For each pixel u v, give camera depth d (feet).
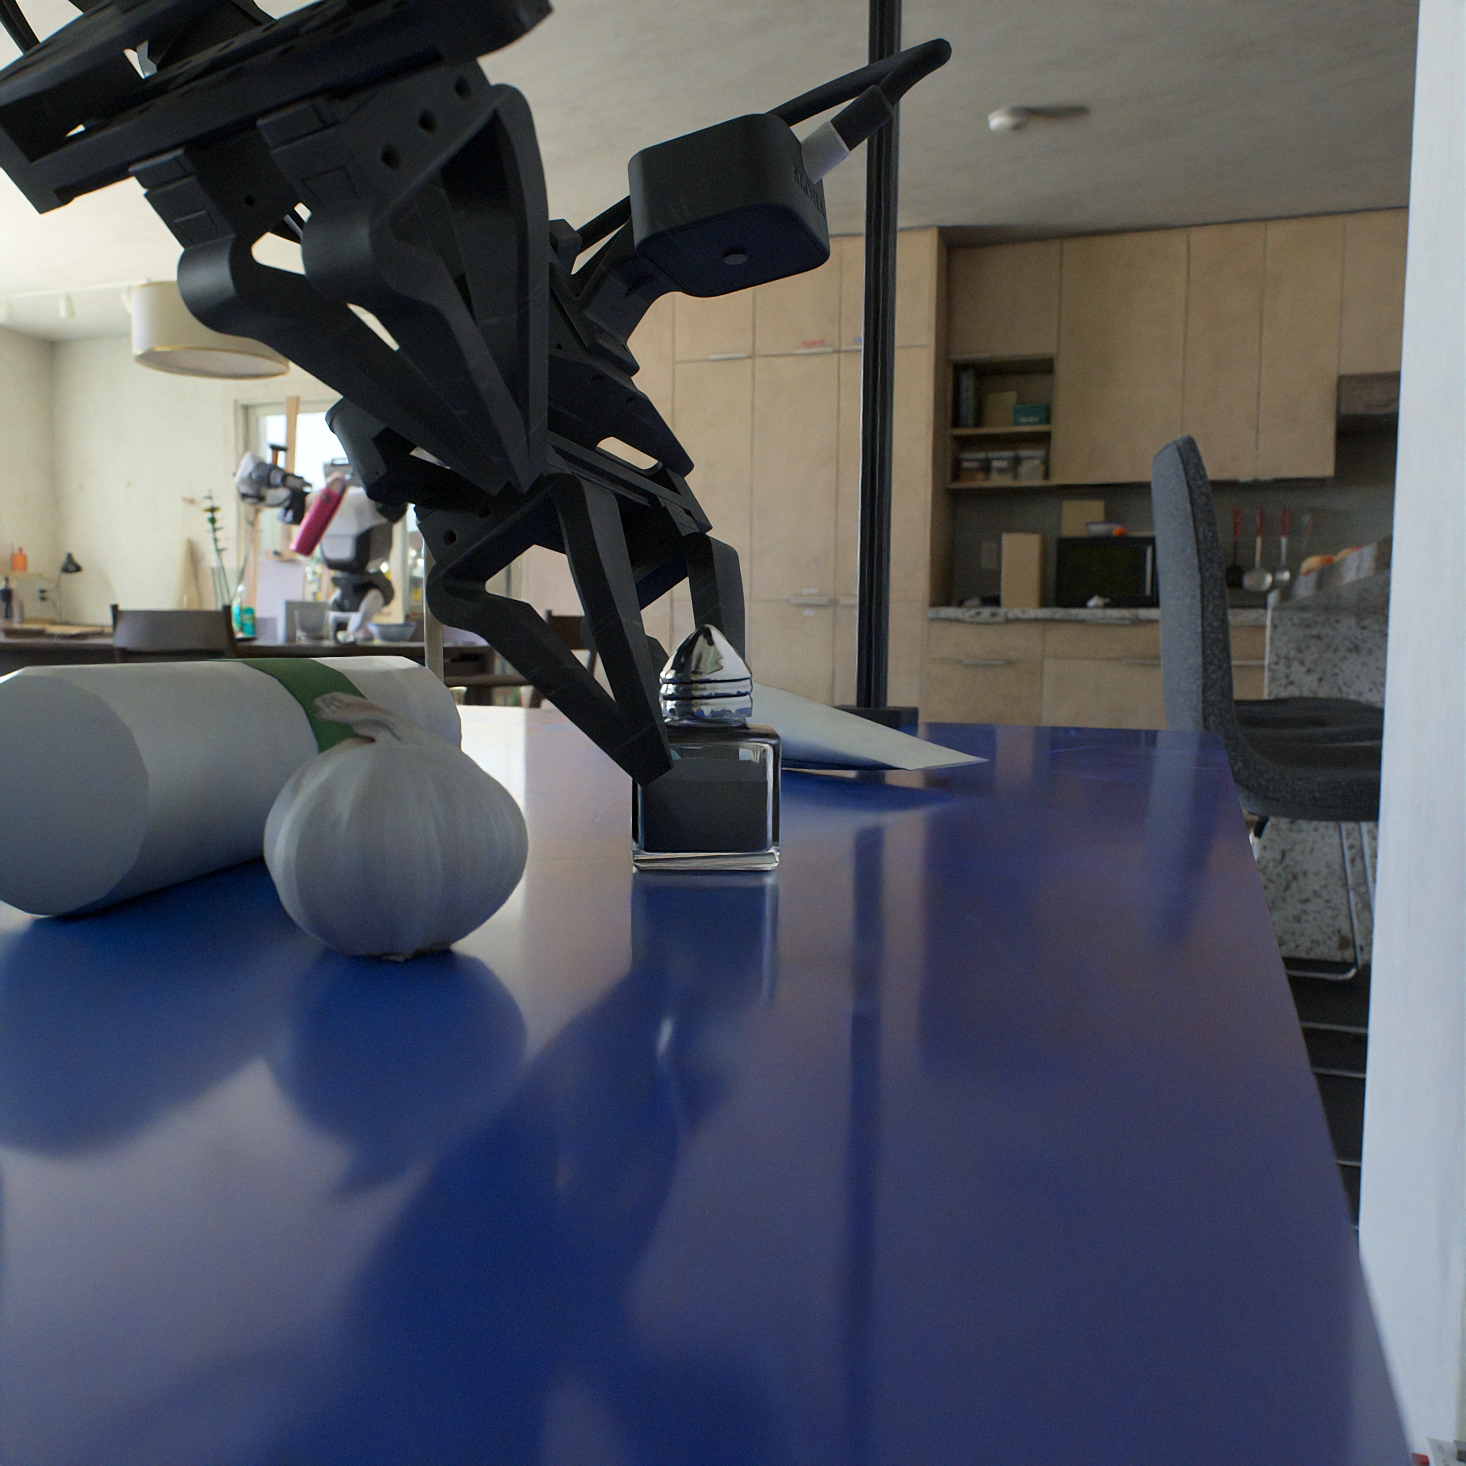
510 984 0.757
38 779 0.889
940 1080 0.601
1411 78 12.273
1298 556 17.402
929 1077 0.604
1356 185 15.151
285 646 11.359
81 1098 0.565
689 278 1.230
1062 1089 0.590
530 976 0.775
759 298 17.603
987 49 11.773
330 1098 0.568
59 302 21.278
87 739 0.881
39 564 24.148
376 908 0.767
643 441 1.351
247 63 0.745
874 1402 0.347
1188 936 0.901
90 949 0.828
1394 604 3.821
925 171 14.861
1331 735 6.131
